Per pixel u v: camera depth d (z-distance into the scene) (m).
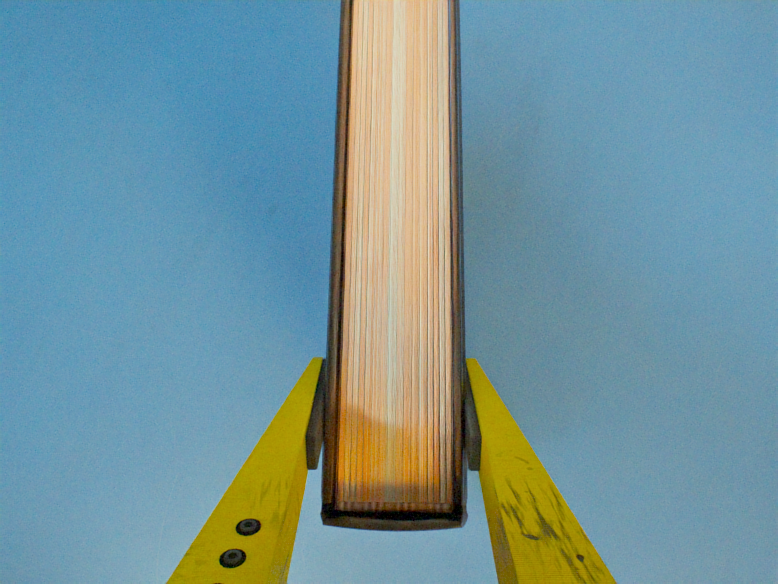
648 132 0.348
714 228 0.332
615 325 0.323
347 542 0.307
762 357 0.313
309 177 0.357
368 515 0.147
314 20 0.383
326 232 0.348
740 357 0.314
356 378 0.142
